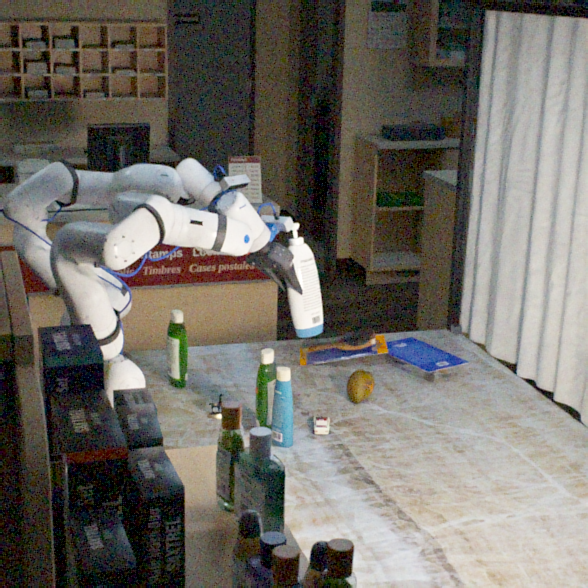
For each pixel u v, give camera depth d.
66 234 2.081
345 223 6.909
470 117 3.288
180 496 1.191
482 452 2.600
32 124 6.182
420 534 2.210
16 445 1.123
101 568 1.031
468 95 3.264
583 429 2.748
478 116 3.293
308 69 7.735
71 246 2.070
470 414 2.826
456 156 6.583
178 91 7.856
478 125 3.296
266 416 2.633
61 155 5.990
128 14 6.161
